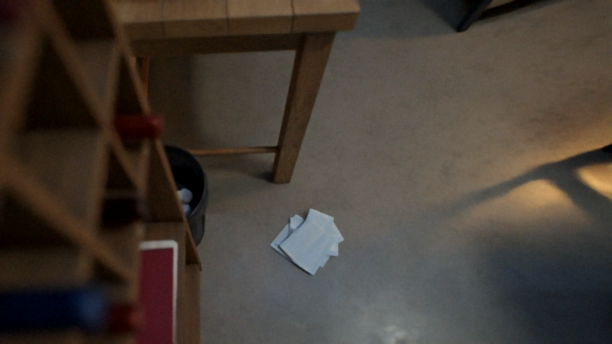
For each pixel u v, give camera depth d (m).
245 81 1.630
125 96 0.427
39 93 0.259
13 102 0.173
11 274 0.248
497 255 1.243
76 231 0.234
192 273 1.138
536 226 1.288
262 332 1.149
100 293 0.203
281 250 1.262
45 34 0.215
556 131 1.456
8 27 0.140
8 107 0.168
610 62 1.569
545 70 1.585
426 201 1.341
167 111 1.563
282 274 1.231
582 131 1.448
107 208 0.340
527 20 1.708
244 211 1.341
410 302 1.179
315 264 1.226
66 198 0.273
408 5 1.825
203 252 1.272
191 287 1.118
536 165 1.395
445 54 1.671
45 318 0.185
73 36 0.347
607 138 1.429
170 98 1.596
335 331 1.145
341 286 1.208
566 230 1.281
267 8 0.695
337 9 0.688
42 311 0.185
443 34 1.726
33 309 0.186
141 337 0.675
